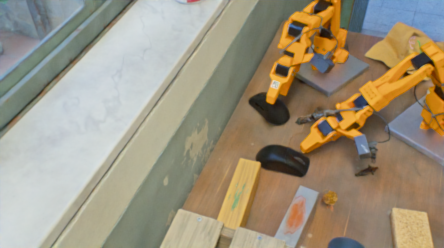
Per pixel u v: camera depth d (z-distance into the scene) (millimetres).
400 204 1038
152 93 768
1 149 688
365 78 1331
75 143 693
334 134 1042
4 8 2941
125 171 736
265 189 1067
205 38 924
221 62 1046
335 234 987
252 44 1258
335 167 1109
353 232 990
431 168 1106
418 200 1045
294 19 1053
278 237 902
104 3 884
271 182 1080
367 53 1400
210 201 1046
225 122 1201
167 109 830
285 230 912
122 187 741
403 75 1337
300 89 1303
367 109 1022
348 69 1334
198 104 971
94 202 670
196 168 1068
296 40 1053
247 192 975
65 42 800
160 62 824
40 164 667
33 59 754
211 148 1141
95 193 667
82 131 710
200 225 816
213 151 1148
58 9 2776
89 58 834
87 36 846
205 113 1029
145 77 796
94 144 691
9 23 3013
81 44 835
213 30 951
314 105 1258
